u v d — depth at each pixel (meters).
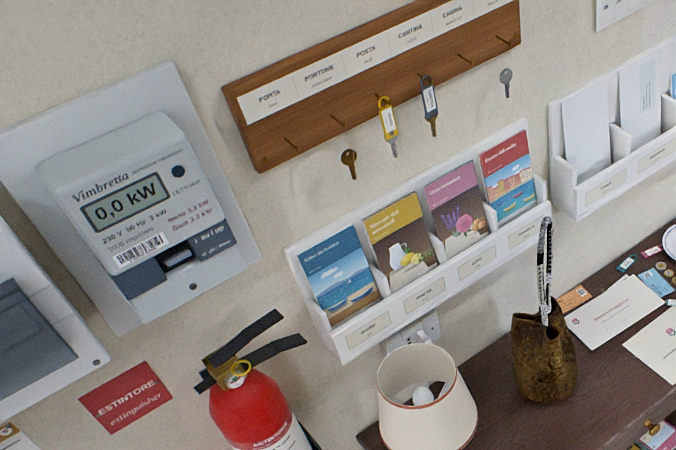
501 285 1.627
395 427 1.330
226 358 1.122
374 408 1.591
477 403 1.638
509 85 1.233
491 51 1.190
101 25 0.822
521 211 1.449
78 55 0.825
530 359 1.536
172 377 1.182
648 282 1.832
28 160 0.844
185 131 0.944
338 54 1.015
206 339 1.181
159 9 0.851
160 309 1.015
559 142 1.445
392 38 1.056
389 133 1.126
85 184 0.838
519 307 1.728
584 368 1.688
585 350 1.717
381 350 1.481
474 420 1.413
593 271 1.853
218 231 0.994
